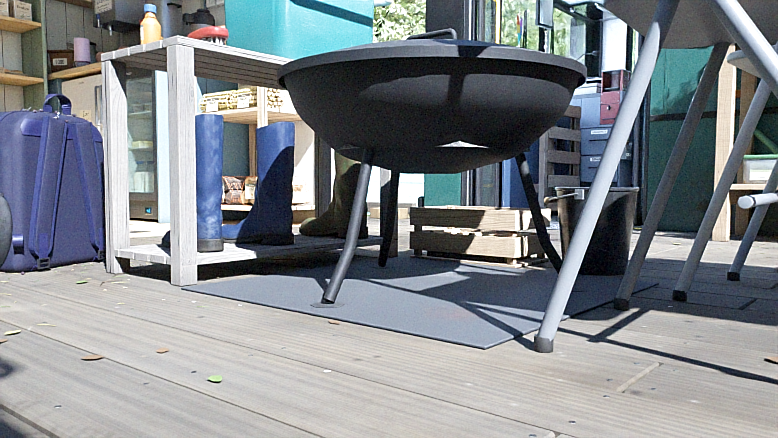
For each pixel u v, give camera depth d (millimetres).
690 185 2944
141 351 820
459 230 1928
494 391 667
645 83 739
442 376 717
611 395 659
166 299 1183
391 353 813
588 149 4644
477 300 1154
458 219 1720
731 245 2305
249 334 912
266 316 1035
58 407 619
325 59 1063
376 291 1244
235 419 586
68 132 1628
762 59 646
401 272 1511
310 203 3447
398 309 1068
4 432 559
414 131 1098
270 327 956
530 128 1163
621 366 762
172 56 1303
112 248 1500
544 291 1256
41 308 1098
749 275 1540
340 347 841
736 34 661
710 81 1005
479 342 849
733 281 1440
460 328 931
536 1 4528
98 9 4081
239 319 1012
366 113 1091
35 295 1223
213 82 3546
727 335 926
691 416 603
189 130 1321
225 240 1648
